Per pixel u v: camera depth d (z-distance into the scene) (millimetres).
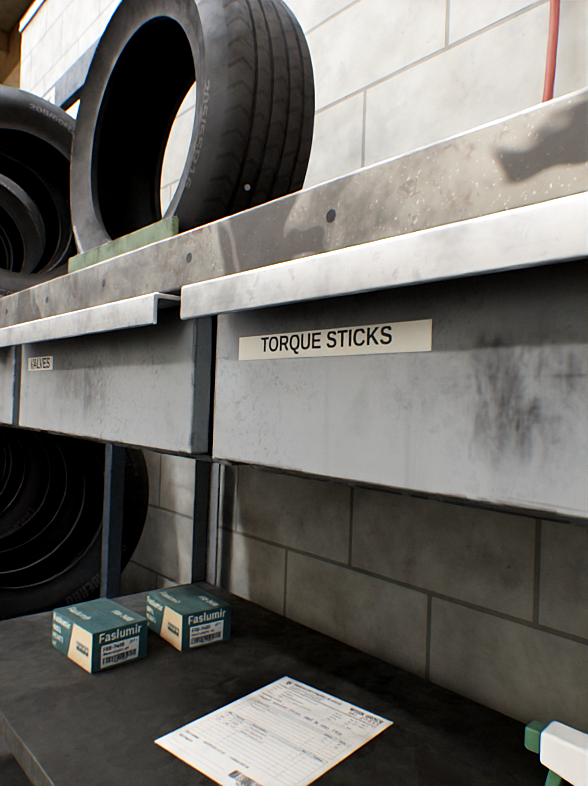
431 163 292
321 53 1386
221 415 439
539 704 953
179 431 483
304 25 1434
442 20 1136
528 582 974
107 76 1208
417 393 308
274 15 953
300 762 802
